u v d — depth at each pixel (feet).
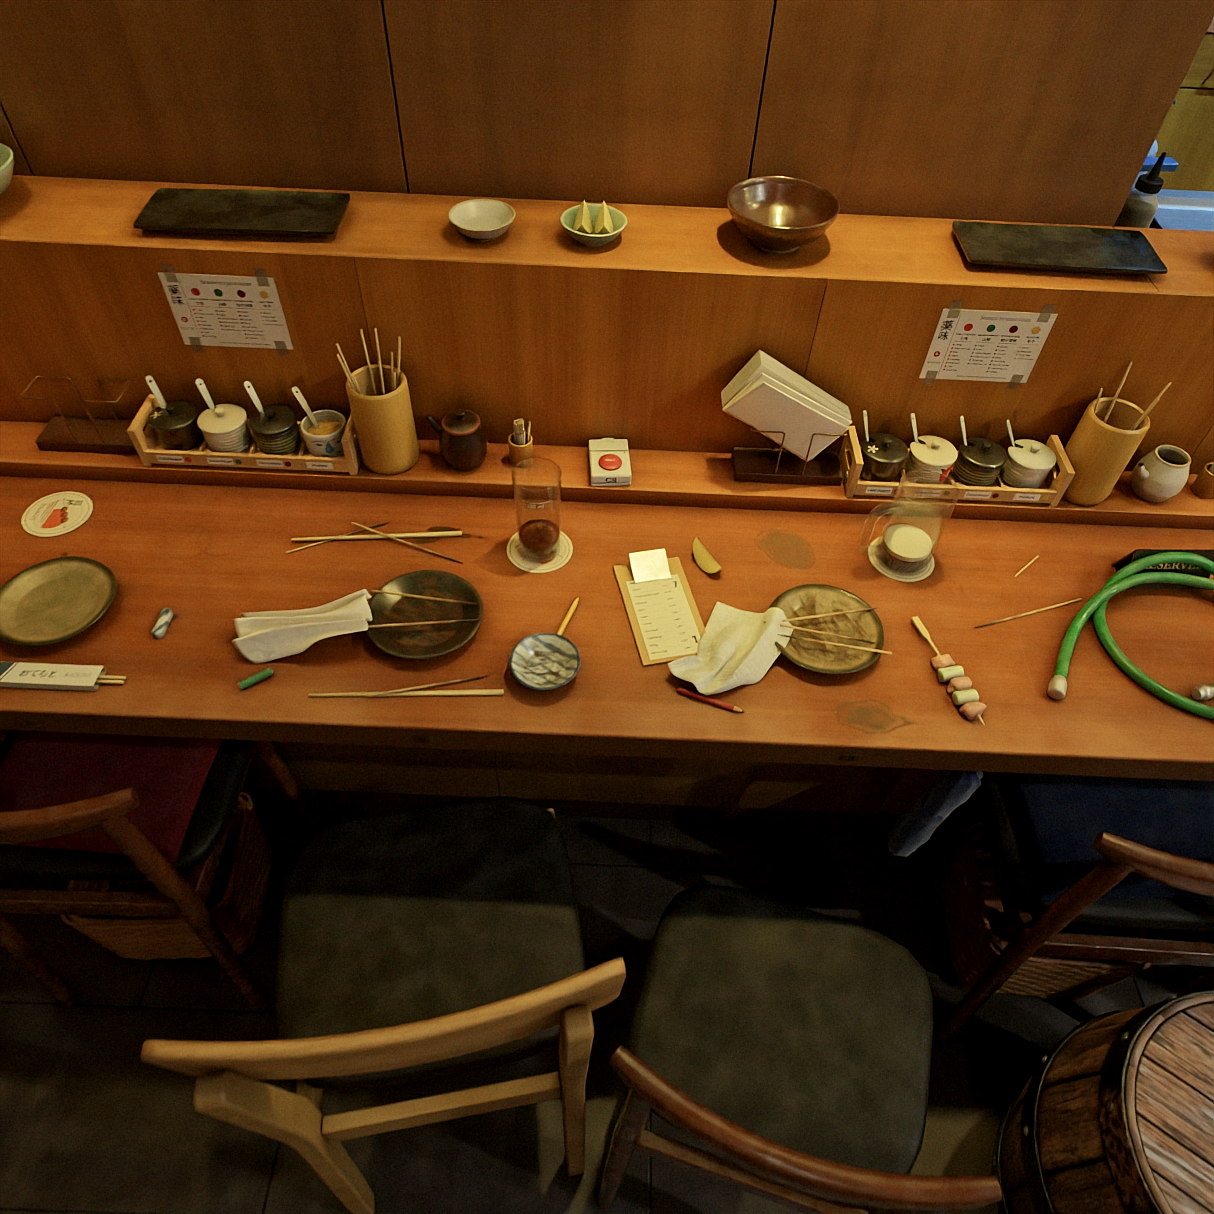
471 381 4.233
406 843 4.202
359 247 3.812
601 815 5.916
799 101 3.808
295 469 4.298
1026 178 4.025
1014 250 3.912
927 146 3.932
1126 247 3.965
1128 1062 3.697
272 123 3.938
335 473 4.323
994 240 3.966
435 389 4.274
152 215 3.850
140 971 5.203
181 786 4.270
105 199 4.016
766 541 4.245
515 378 4.213
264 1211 4.470
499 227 3.786
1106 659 3.847
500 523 4.267
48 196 4.016
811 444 4.239
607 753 3.612
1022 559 4.227
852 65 3.697
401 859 4.150
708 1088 3.596
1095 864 4.174
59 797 4.210
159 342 4.118
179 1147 4.637
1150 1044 3.739
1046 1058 4.349
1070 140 3.896
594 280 3.819
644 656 3.756
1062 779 4.462
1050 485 4.337
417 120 3.911
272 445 4.247
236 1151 4.634
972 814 5.676
